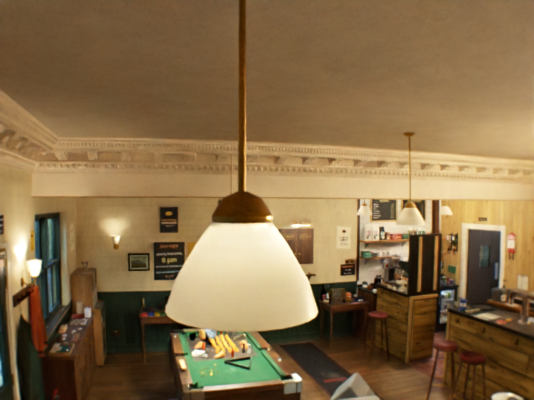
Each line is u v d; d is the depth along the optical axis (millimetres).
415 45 1394
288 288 560
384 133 3283
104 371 5609
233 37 1391
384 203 7493
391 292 6368
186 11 1180
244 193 624
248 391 3504
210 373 3886
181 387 3692
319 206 7187
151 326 6524
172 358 4885
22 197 3392
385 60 1575
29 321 3501
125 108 2457
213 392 3430
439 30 1247
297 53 1542
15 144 2805
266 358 4240
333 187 4424
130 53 1525
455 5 1065
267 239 589
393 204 7541
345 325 7336
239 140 635
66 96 2117
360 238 7385
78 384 4089
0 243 2816
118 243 6398
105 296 6351
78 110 2463
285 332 7062
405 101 2216
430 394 4778
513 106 2162
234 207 601
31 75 1721
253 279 548
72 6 1105
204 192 4098
